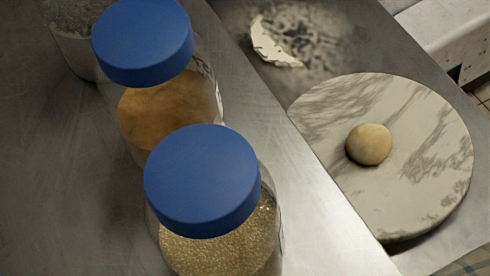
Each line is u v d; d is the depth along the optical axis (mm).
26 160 546
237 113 547
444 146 1065
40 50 611
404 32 1247
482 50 2006
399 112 1109
